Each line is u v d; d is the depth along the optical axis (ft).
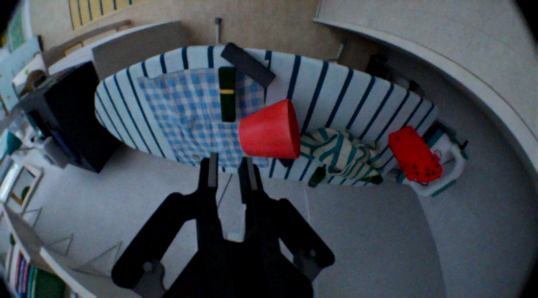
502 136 0.612
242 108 1.007
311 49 3.007
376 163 1.067
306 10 2.415
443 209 1.441
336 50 2.953
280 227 0.383
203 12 2.465
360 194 1.921
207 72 0.822
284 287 0.203
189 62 0.780
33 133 1.604
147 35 1.687
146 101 0.955
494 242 0.504
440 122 0.972
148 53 1.851
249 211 0.370
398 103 0.872
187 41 2.875
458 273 0.852
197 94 0.935
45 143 0.764
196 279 0.188
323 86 0.862
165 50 2.244
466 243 0.916
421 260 1.283
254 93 0.921
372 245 1.456
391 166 1.377
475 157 1.031
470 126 1.110
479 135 0.970
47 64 0.795
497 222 0.549
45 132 0.780
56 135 0.798
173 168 1.838
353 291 1.127
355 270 1.272
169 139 1.250
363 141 1.159
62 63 0.869
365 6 0.933
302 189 1.883
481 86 0.228
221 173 1.893
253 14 2.537
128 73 0.793
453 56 0.339
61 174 1.340
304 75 0.823
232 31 2.799
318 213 1.688
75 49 2.329
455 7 0.231
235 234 1.409
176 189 1.656
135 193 1.517
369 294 1.092
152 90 0.900
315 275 0.277
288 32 2.782
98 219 1.188
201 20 2.589
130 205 1.409
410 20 0.530
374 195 1.930
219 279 0.182
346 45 2.836
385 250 1.411
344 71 0.781
